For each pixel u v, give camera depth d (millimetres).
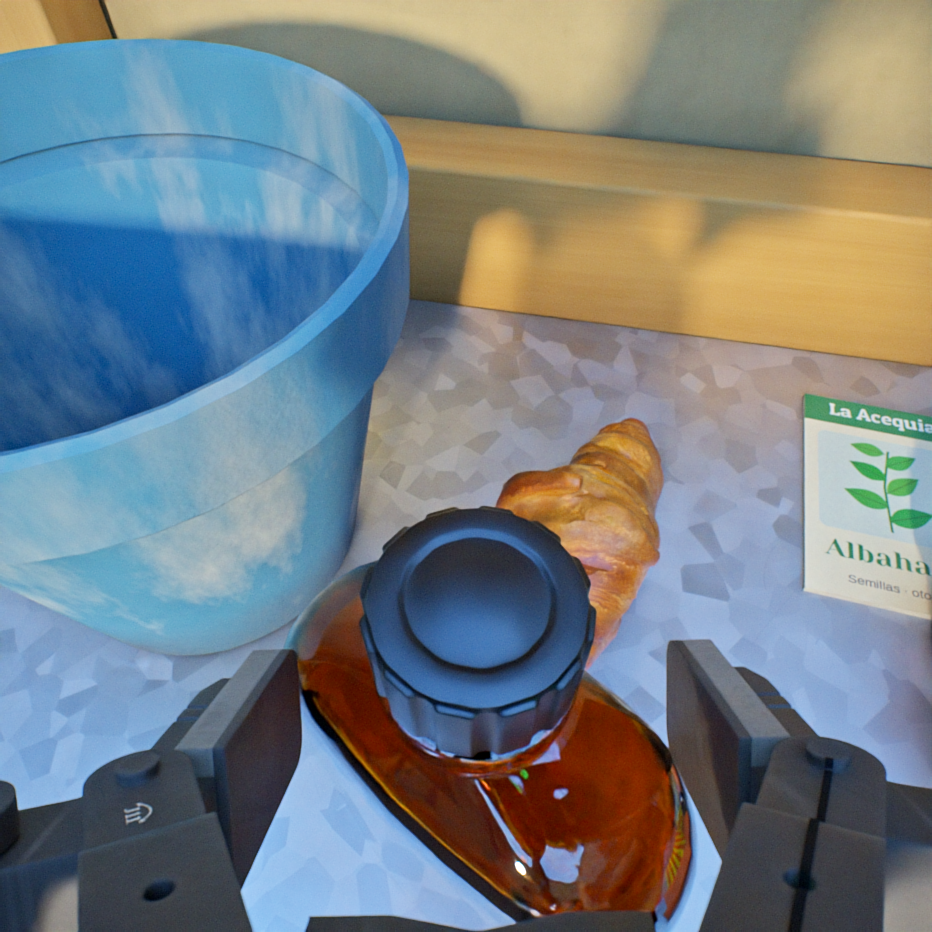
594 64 383
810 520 354
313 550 284
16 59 267
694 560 344
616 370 420
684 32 363
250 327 347
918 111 370
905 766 287
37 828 87
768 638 320
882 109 372
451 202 401
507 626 94
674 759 128
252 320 344
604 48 376
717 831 104
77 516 170
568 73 389
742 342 435
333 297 184
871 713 300
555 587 98
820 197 368
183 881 62
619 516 295
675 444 387
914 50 349
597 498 301
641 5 357
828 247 378
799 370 420
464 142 402
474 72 398
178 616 263
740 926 55
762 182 377
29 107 279
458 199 399
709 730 107
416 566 101
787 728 104
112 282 325
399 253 207
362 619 97
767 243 383
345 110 250
